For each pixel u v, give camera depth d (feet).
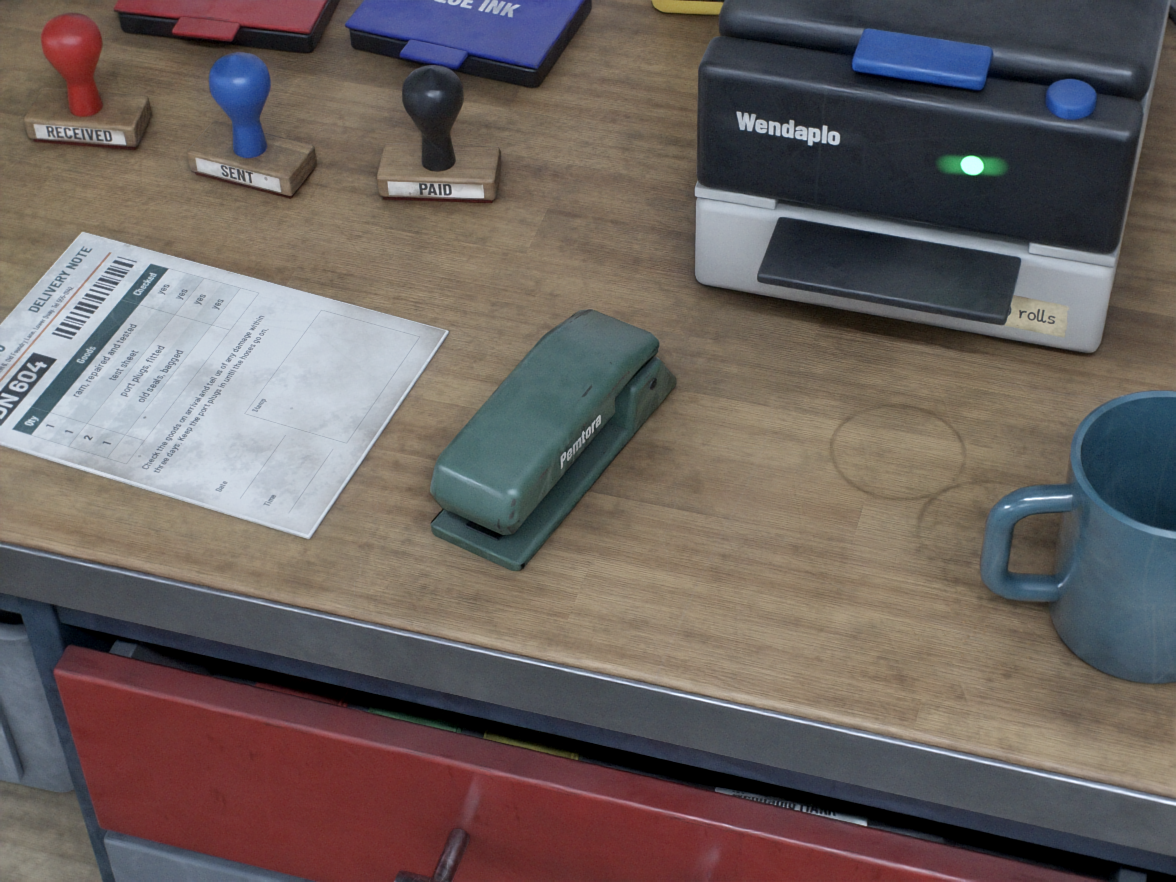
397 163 3.897
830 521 3.362
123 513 3.406
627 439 3.470
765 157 3.477
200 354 3.640
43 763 4.582
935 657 3.175
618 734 3.411
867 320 3.671
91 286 3.763
